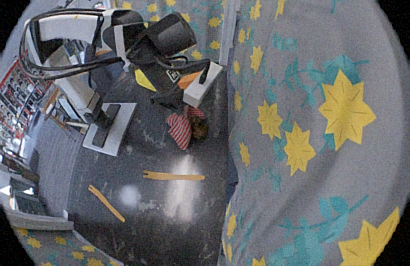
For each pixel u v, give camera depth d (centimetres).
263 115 16.5
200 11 36.8
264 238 8.8
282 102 12.0
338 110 5.2
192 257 21.2
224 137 38.9
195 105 17.8
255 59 21.7
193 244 23.4
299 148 10.1
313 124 8.1
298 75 8.6
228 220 23.9
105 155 34.8
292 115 10.9
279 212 9.0
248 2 20.3
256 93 17.6
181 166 34.4
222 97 47.2
